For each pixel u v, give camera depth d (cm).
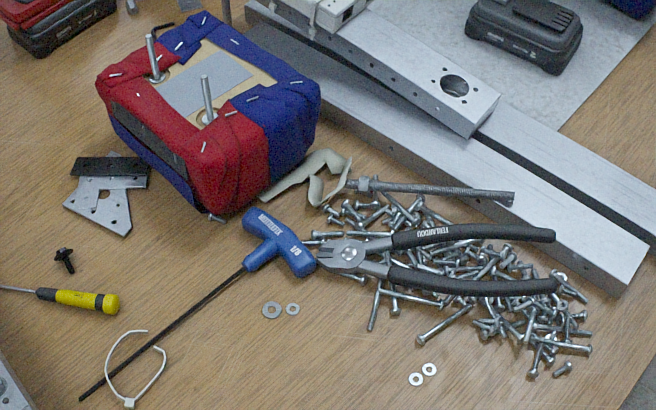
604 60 78.2
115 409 53.4
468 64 76.8
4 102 73.0
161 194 65.9
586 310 59.5
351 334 57.9
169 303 59.1
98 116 71.7
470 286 56.8
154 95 61.4
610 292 60.1
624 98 75.1
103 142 69.6
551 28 74.3
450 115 66.4
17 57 77.3
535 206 62.7
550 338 57.1
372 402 54.4
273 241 60.9
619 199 63.4
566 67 77.2
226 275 60.9
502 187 63.9
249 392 54.7
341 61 74.5
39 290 58.2
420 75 67.2
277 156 62.8
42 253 61.7
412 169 68.0
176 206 65.1
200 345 57.0
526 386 55.3
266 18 77.7
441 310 59.3
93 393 54.0
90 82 74.7
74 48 78.1
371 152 69.4
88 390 53.8
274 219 62.1
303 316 58.8
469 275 60.0
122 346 56.6
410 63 67.8
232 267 61.4
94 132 70.4
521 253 62.8
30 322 57.5
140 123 60.4
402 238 60.0
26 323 57.4
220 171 57.5
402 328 58.3
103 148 69.1
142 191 66.0
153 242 62.7
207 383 55.0
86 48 78.1
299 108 61.3
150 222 64.0
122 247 62.3
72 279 60.2
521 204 62.8
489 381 55.6
